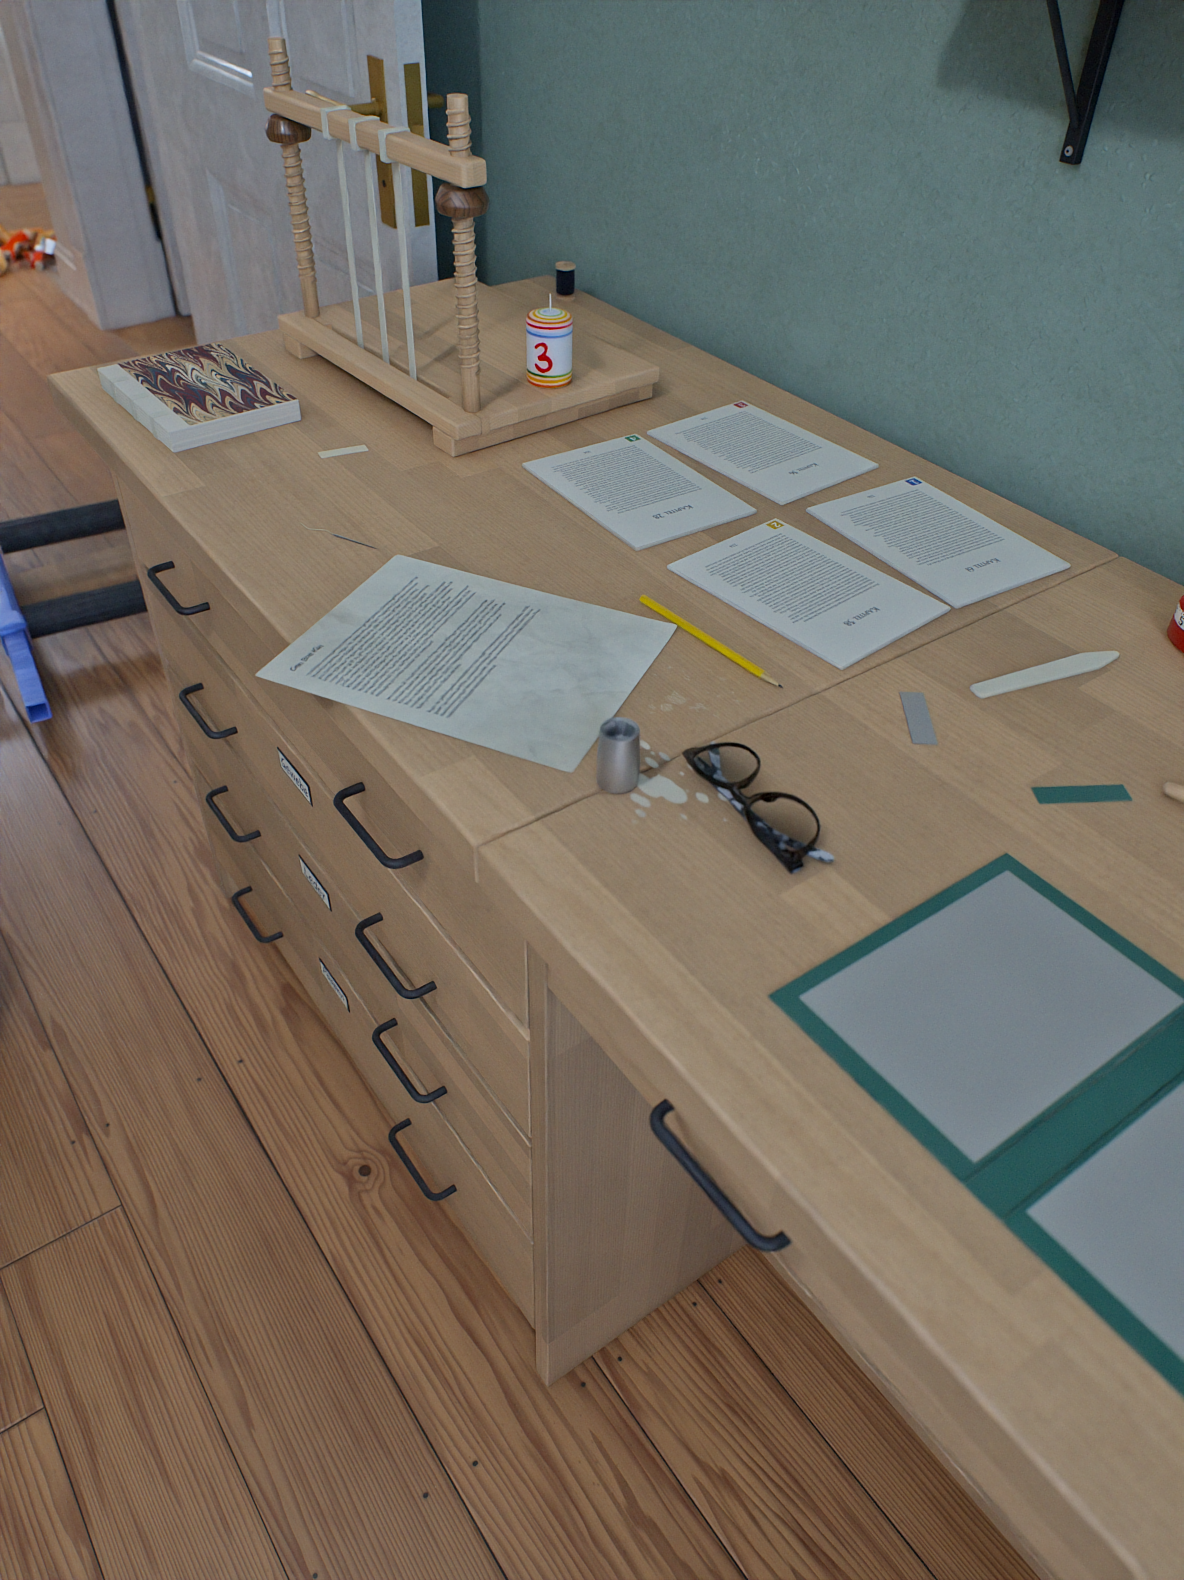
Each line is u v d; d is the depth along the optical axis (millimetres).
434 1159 1408
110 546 2819
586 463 1223
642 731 886
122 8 3424
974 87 1087
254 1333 1406
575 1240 1181
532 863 775
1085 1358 538
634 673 942
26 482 3060
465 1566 1228
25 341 3810
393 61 1533
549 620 998
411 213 1648
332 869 1292
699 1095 644
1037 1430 513
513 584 1041
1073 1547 505
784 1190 603
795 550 1094
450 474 1205
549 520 1136
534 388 1280
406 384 1280
